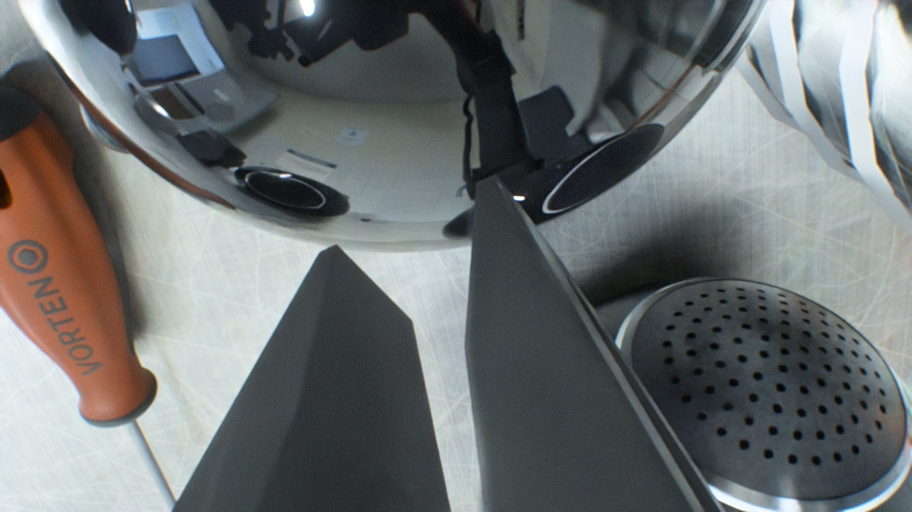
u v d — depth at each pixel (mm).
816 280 264
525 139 105
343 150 103
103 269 186
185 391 233
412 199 111
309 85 97
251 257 217
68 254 178
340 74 96
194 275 216
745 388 189
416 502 65
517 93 100
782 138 235
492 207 61
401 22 92
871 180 159
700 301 211
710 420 187
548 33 96
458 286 236
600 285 246
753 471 181
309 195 111
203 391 235
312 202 112
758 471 181
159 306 219
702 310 207
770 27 165
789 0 160
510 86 99
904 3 132
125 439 237
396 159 104
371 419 63
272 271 221
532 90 100
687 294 215
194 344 227
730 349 196
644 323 208
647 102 110
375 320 69
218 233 212
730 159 235
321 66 95
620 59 102
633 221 238
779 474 181
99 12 99
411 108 99
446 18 92
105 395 202
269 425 56
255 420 57
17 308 182
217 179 113
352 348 65
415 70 95
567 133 107
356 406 62
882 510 184
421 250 131
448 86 97
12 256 174
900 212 163
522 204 117
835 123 166
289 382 58
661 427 59
